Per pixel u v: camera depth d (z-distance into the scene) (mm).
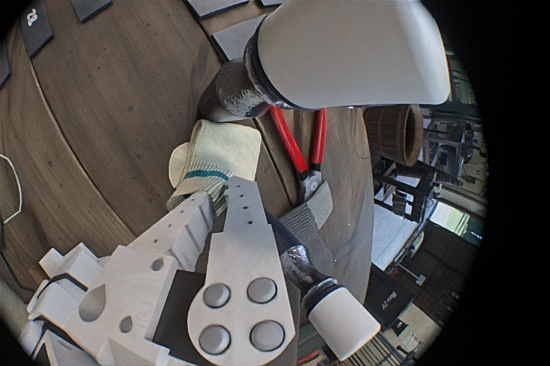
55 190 134
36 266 139
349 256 289
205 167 119
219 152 150
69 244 152
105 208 155
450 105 801
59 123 120
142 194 161
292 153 172
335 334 57
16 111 98
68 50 102
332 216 236
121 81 128
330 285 82
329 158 204
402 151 932
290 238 126
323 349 1427
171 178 161
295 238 128
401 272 2530
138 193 160
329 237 248
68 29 93
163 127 150
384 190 1368
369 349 1141
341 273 302
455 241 1825
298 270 103
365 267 338
